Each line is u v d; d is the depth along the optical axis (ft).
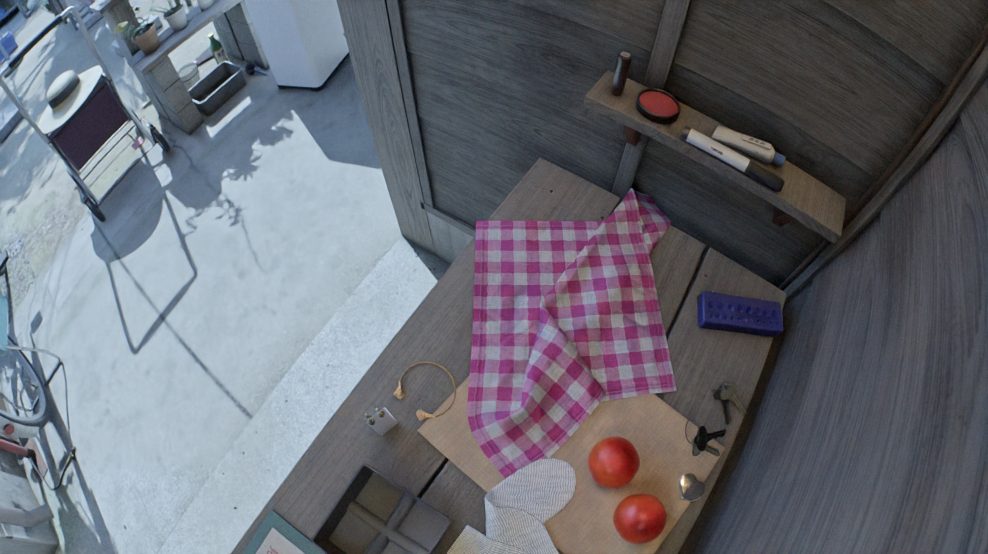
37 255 4.703
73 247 4.760
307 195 5.068
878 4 0.940
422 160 3.387
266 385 3.998
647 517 1.340
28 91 7.405
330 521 1.392
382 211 4.947
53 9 9.179
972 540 0.348
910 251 1.027
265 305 4.397
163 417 3.763
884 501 0.660
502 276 1.965
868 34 1.057
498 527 1.437
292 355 4.152
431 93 2.744
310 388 4.005
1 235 4.927
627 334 1.841
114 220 4.965
